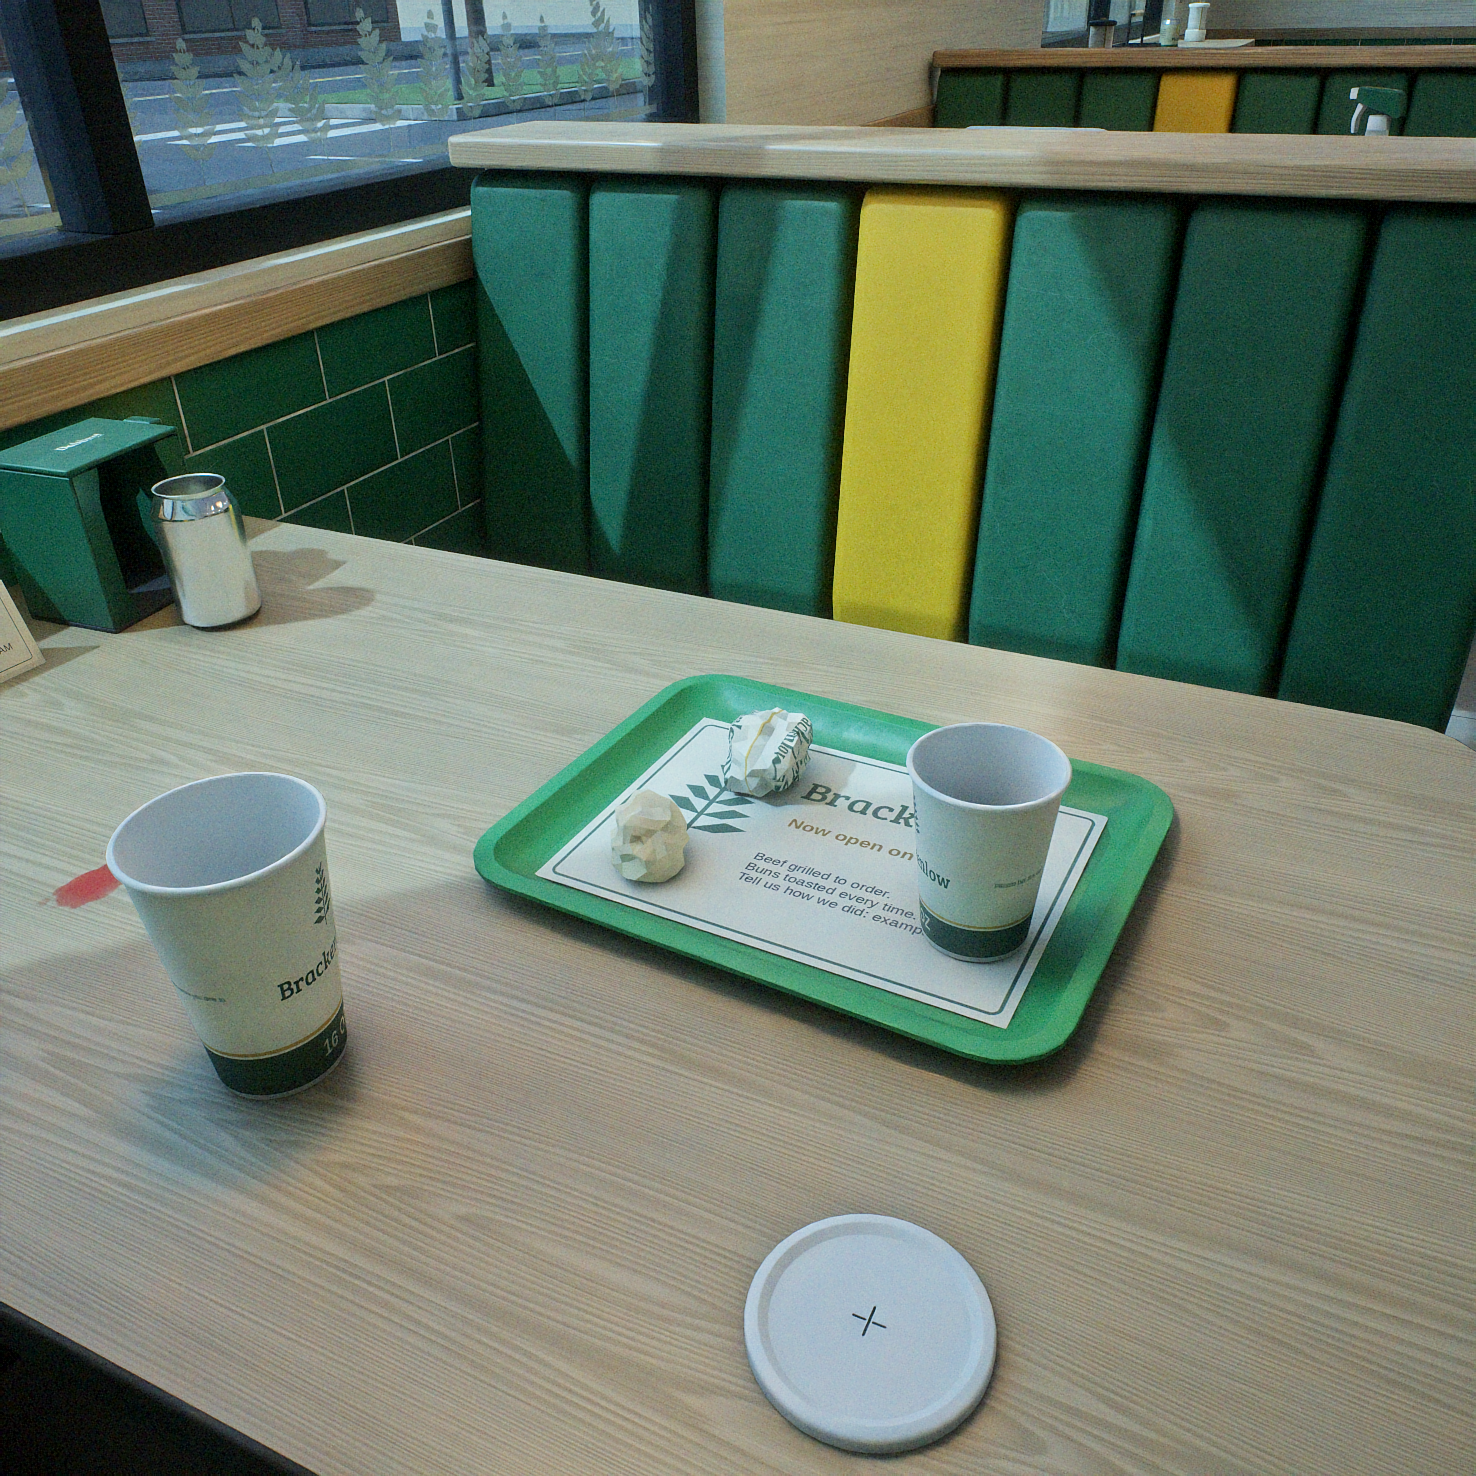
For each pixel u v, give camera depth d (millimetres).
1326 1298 487
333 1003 589
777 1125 567
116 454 994
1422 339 1155
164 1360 477
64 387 1110
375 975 661
